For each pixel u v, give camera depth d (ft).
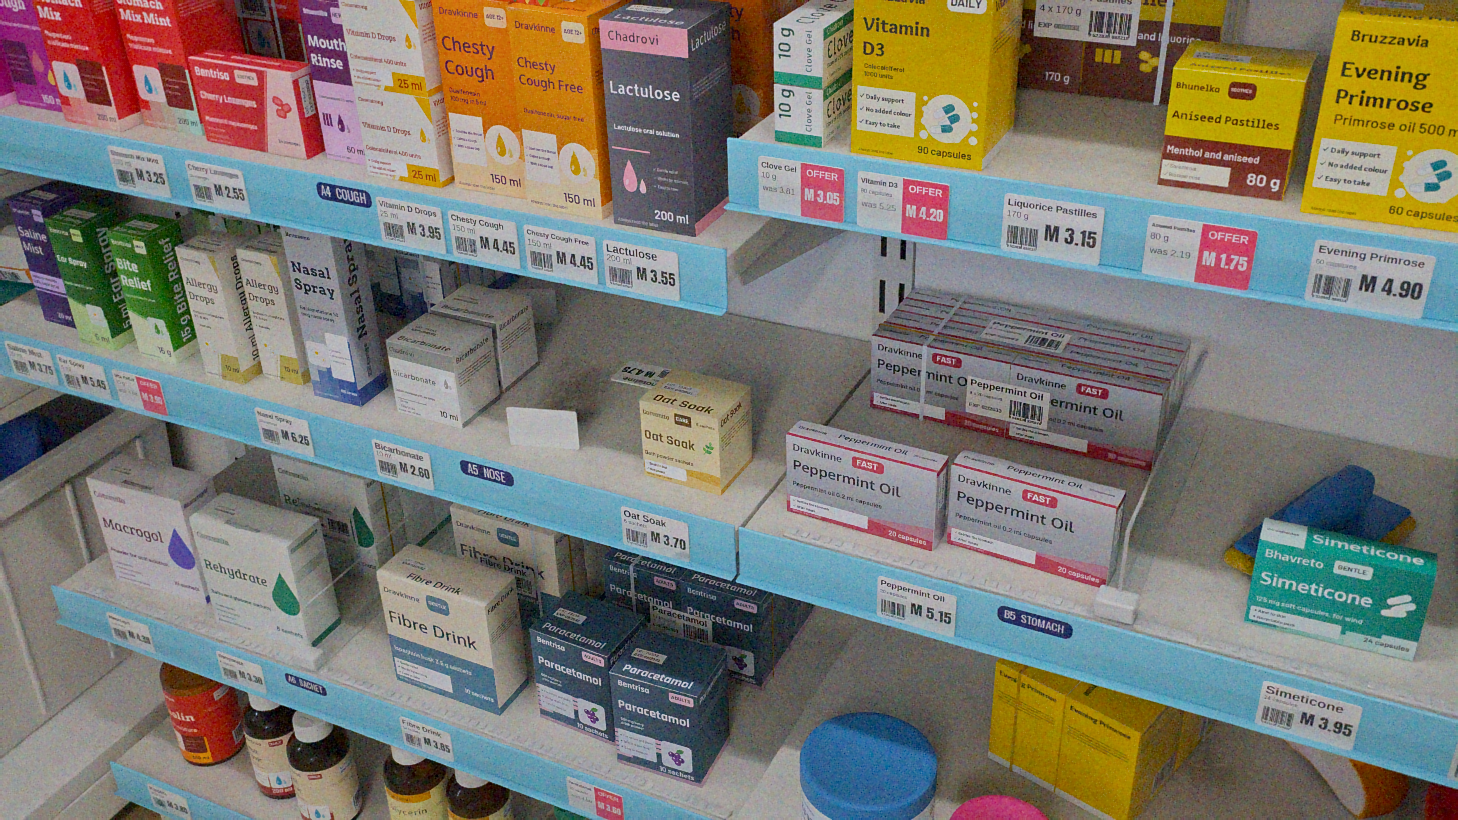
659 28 2.703
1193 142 2.407
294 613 4.226
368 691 4.122
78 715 5.191
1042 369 3.310
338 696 4.148
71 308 3.943
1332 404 3.393
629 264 2.916
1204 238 2.356
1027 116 2.775
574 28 2.791
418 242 3.150
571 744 3.925
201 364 3.872
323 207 3.238
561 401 3.648
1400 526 3.035
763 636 3.995
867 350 3.834
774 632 4.070
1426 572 2.640
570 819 4.197
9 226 4.467
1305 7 3.012
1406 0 2.253
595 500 3.293
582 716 3.921
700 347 3.875
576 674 3.847
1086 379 3.265
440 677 4.068
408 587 3.939
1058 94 2.877
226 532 4.178
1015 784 3.576
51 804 4.877
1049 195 2.447
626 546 3.304
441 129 3.109
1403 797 3.430
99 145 3.476
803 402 3.613
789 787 3.588
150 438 5.251
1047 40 2.841
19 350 4.024
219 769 4.940
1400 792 3.416
